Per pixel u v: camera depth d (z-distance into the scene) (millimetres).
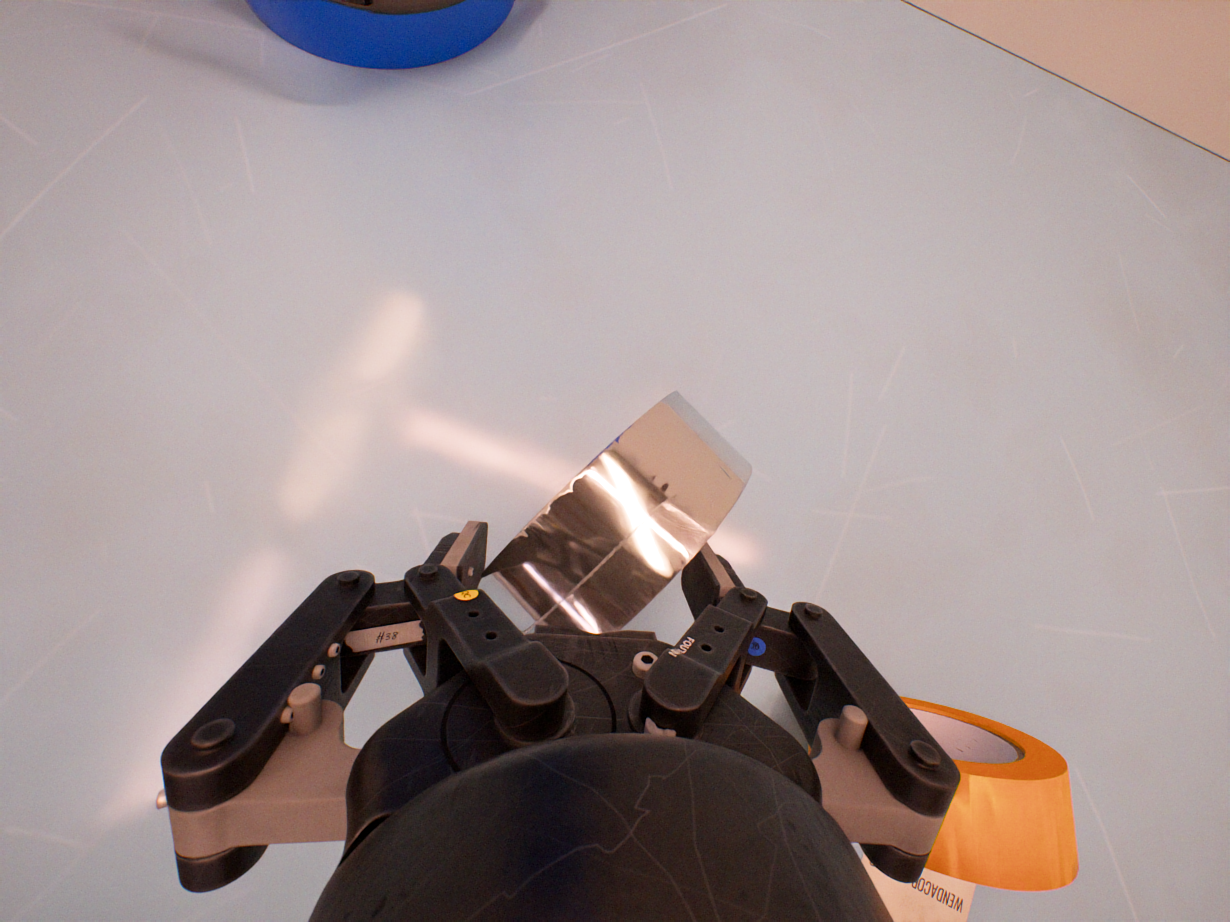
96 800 217
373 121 315
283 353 274
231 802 66
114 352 260
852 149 372
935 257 361
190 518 248
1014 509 323
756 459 303
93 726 223
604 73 352
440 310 293
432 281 297
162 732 227
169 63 303
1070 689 301
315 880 223
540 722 76
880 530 305
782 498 300
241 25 316
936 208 372
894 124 385
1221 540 344
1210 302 396
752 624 113
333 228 295
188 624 238
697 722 81
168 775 63
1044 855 168
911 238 361
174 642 235
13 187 271
